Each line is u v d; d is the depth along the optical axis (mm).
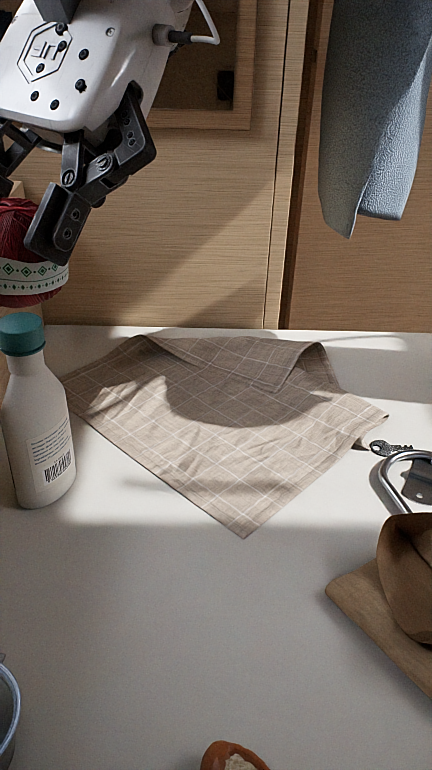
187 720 376
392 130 726
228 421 621
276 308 778
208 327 791
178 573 466
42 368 463
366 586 440
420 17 665
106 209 702
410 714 383
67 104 335
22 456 480
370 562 469
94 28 338
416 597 439
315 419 623
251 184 687
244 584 460
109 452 578
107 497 530
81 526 502
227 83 616
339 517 519
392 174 780
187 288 759
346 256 1306
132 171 346
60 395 488
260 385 674
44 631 423
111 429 604
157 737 367
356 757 361
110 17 335
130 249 729
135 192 691
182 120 637
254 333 774
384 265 1330
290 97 638
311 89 1123
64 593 448
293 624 433
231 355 718
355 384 686
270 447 590
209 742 366
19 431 466
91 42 337
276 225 716
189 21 586
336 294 1355
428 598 440
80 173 345
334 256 1302
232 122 639
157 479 550
